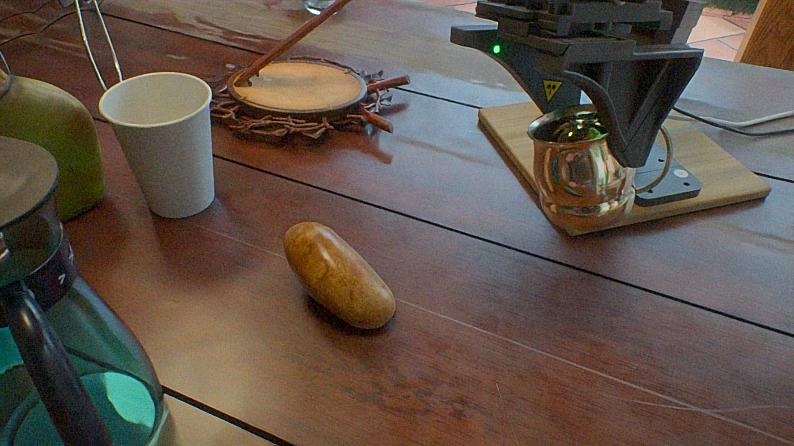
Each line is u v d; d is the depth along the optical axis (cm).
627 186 41.8
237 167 64.9
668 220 60.1
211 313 50.1
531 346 48.3
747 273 55.0
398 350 47.7
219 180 63.2
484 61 84.1
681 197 60.2
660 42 54.6
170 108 59.0
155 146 52.4
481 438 42.4
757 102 77.0
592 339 49.0
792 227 59.7
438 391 45.1
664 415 44.2
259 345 47.8
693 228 59.3
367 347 47.9
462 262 55.1
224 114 70.1
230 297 51.4
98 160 57.3
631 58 34.2
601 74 34.7
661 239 58.1
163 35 87.8
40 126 51.6
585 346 48.5
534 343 48.5
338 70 76.2
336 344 48.0
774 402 45.3
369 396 44.7
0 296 28.9
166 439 42.0
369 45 87.1
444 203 61.3
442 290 52.5
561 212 42.8
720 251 57.0
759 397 45.5
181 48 85.0
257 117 70.2
